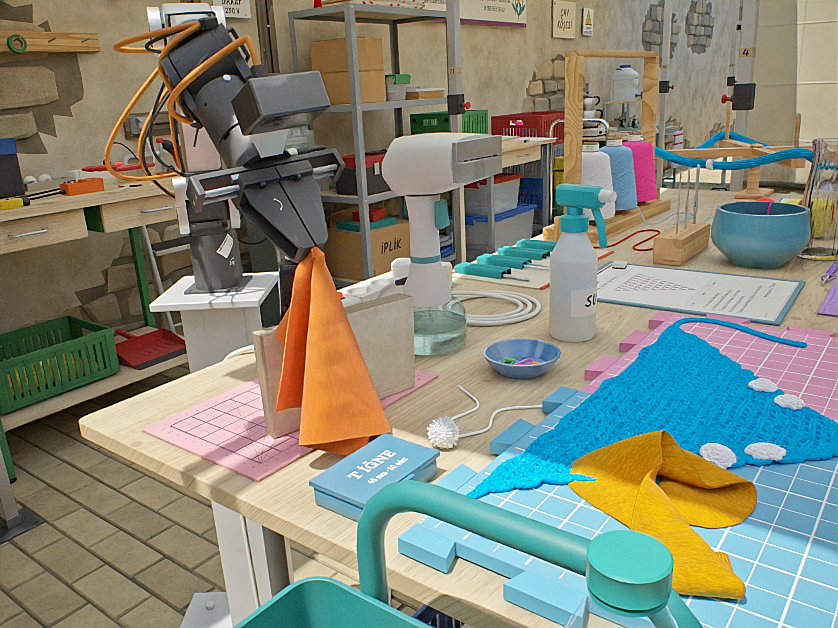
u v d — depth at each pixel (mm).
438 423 648
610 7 6416
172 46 663
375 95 3426
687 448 596
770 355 796
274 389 666
